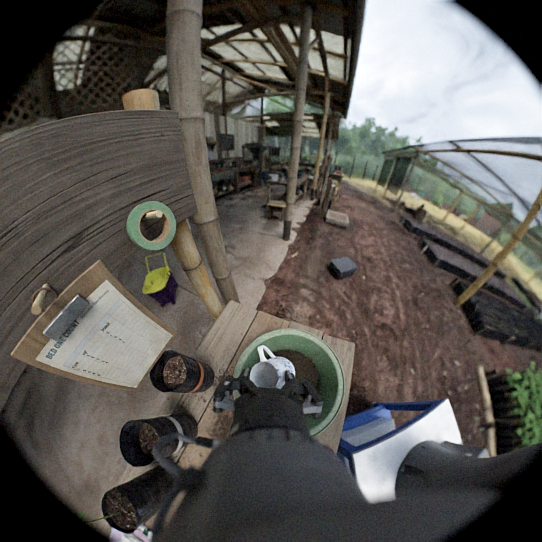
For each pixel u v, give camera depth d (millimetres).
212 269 668
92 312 92
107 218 112
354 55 641
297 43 715
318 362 352
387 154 4649
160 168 157
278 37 519
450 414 191
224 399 127
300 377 337
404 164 3101
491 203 2187
